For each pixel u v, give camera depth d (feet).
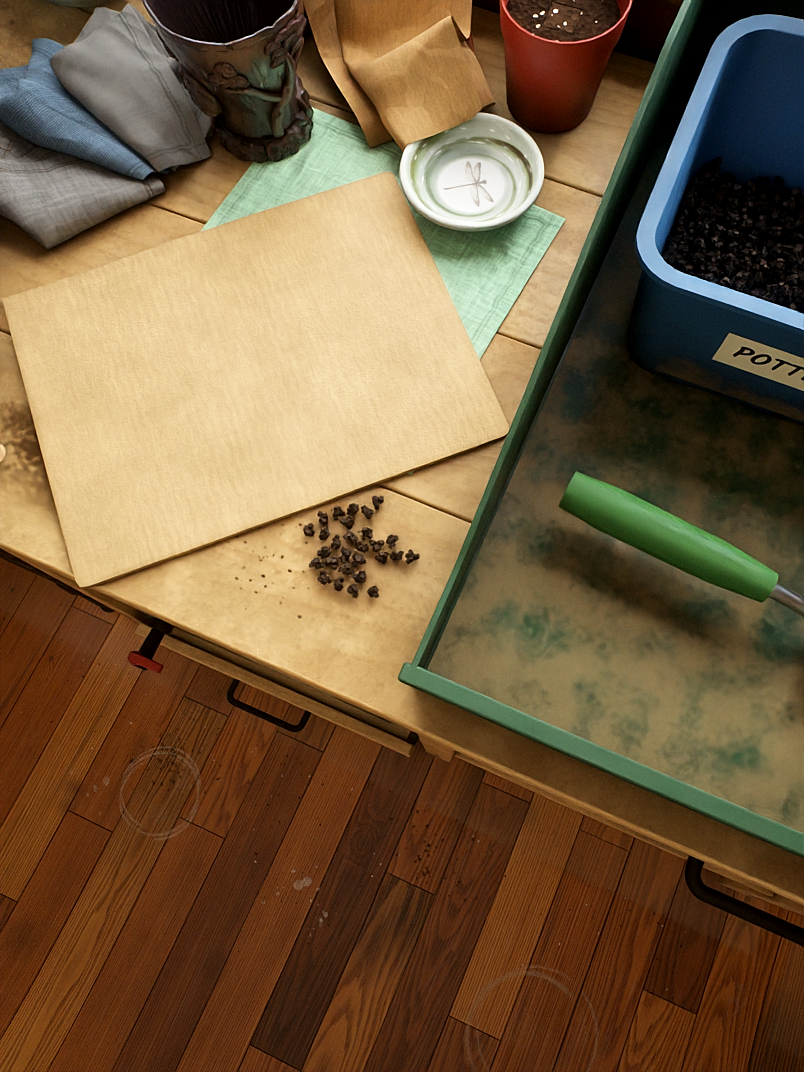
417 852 3.796
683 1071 3.509
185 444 1.549
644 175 1.728
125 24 1.725
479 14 1.888
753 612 1.437
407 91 1.659
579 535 1.486
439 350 1.601
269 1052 3.551
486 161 1.719
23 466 1.557
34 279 1.685
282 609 1.465
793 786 1.347
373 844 3.810
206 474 1.530
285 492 1.516
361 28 1.739
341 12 1.713
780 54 1.416
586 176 1.745
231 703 3.688
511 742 1.388
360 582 1.457
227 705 4.016
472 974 3.636
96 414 1.572
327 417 1.560
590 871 3.761
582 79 1.631
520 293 1.660
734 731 1.375
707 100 1.353
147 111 1.690
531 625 1.436
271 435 1.552
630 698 1.394
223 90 1.559
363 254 1.671
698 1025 3.561
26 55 1.860
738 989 3.602
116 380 1.593
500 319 1.635
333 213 1.703
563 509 1.502
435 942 3.679
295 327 1.619
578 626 1.434
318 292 1.645
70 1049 3.571
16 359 1.629
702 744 1.370
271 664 1.437
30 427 1.582
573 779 1.369
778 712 1.384
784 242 1.597
